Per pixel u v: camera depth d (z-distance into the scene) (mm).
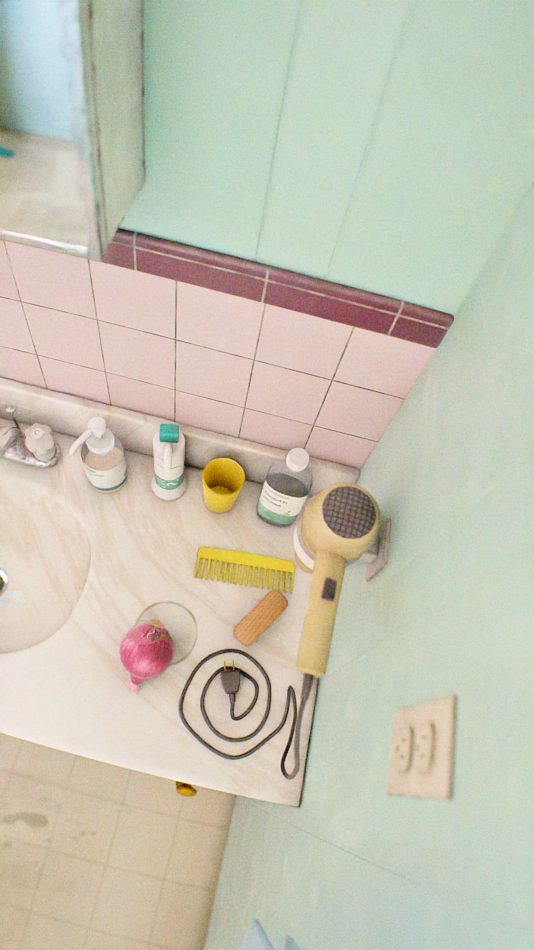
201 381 768
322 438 826
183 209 545
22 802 1290
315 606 540
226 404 802
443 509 484
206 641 792
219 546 868
